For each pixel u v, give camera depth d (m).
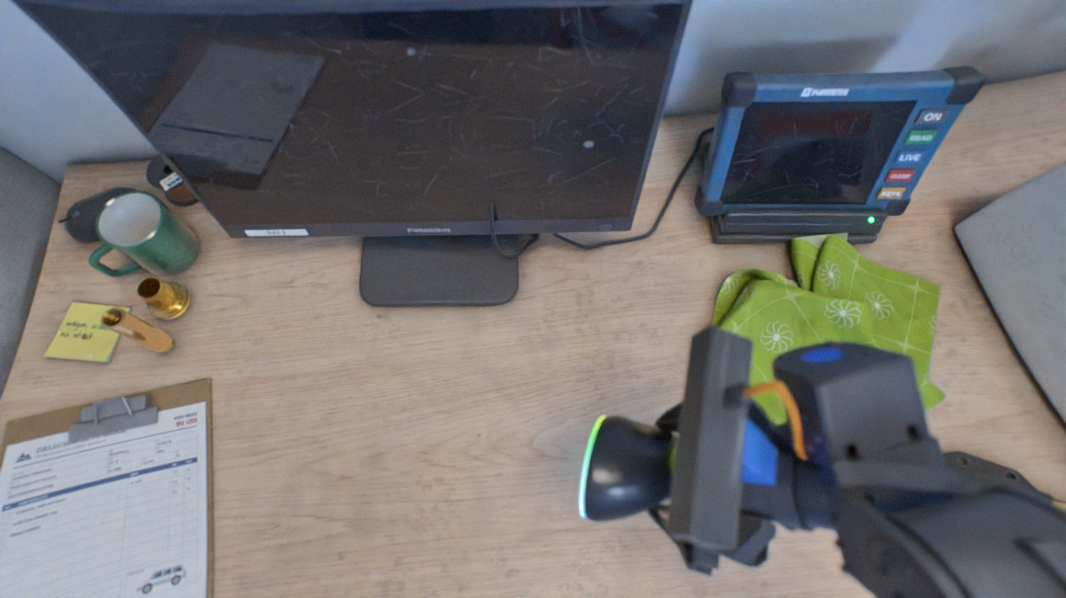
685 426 0.359
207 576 0.688
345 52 0.498
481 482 0.725
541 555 0.694
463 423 0.752
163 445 0.743
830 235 0.811
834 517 0.341
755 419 0.436
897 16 0.794
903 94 0.694
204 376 0.780
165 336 0.773
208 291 0.825
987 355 0.777
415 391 0.768
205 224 0.864
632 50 0.498
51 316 0.814
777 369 0.377
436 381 0.773
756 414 0.437
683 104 0.914
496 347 0.789
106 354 0.787
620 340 0.790
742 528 0.407
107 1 0.463
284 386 0.773
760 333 0.778
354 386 0.772
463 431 0.748
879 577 0.318
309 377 0.777
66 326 0.804
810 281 0.799
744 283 0.815
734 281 0.809
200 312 0.813
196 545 0.700
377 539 0.703
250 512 0.716
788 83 0.692
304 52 0.498
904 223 0.850
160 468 0.733
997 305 0.785
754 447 0.365
